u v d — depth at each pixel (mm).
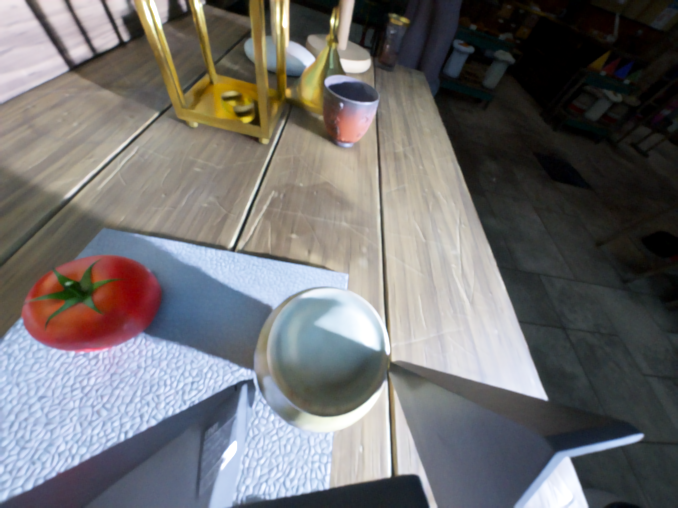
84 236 187
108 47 341
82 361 141
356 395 105
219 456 78
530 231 1815
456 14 905
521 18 4076
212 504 72
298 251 224
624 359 1324
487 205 1883
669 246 1583
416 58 1073
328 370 105
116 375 141
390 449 156
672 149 4227
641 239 1725
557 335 1313
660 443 1101
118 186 219
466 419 63
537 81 3986
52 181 207
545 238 1808
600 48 3343
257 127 277
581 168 2763
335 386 104
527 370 208
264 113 263
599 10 3718
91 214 198
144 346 152
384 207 287
